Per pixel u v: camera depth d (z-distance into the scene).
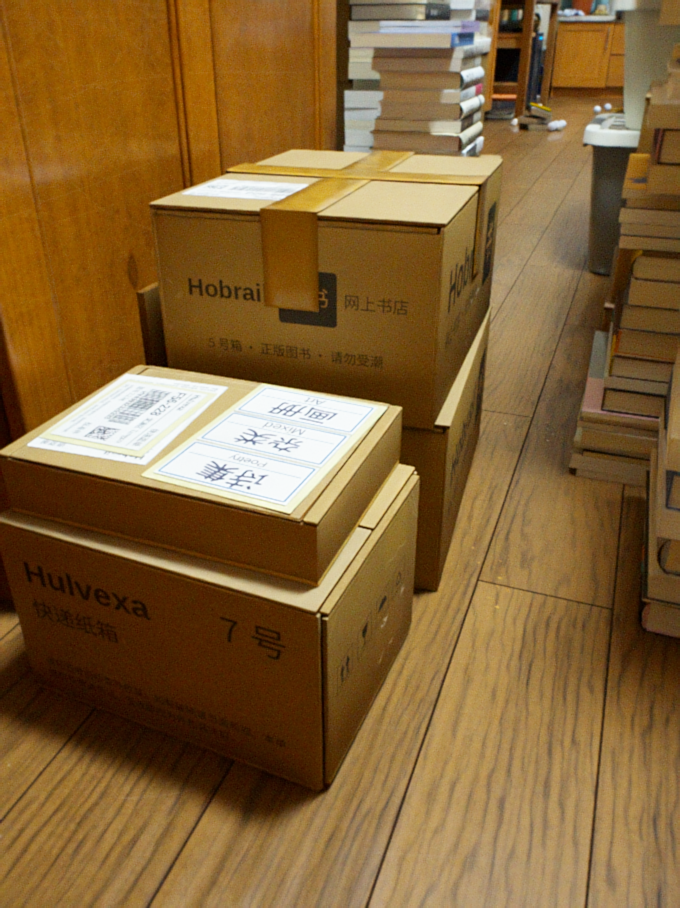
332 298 0.626
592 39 5.767
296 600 0.479
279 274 0.630
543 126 4.069
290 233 0.611
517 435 1.034
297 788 0.555
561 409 1.104
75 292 0.678
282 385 0.679
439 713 0.615
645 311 0.833
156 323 0.723
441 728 0.602
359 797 0.548
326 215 0.596
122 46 0.682
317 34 1.050
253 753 0.561
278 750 0.548
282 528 0.478
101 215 0.694
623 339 0.858
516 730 0.600
